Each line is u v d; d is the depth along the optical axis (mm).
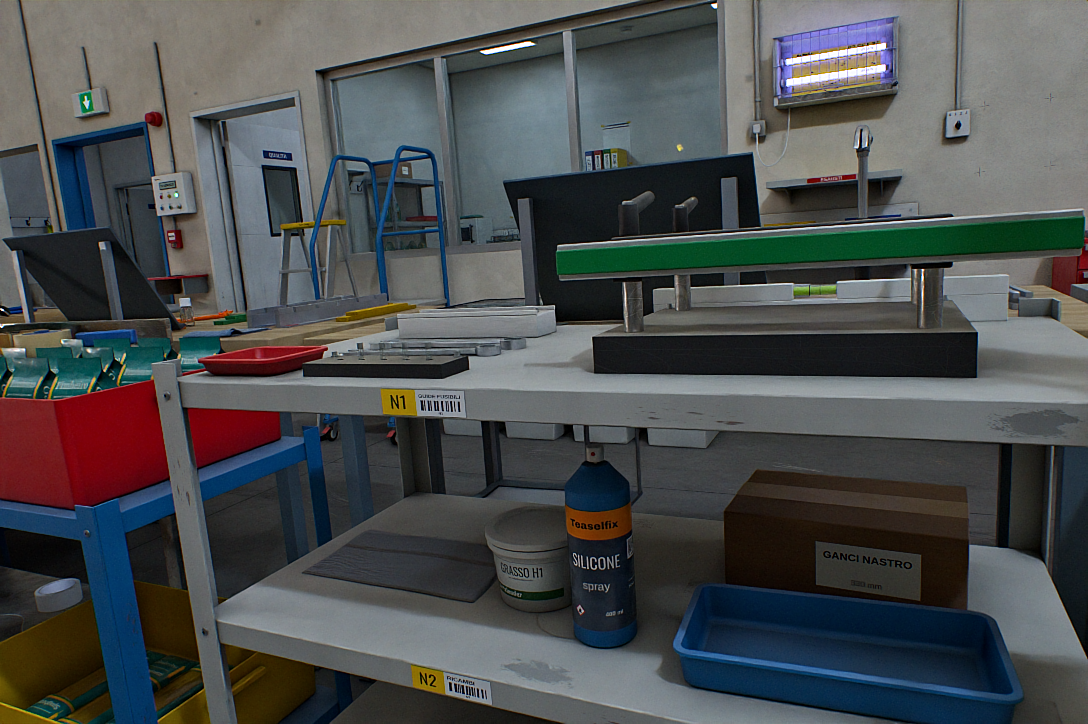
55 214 5881
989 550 877
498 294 4345
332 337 1610
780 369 592
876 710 590
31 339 1577
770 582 810
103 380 1013
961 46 3155
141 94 5270
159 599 1493
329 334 1680
